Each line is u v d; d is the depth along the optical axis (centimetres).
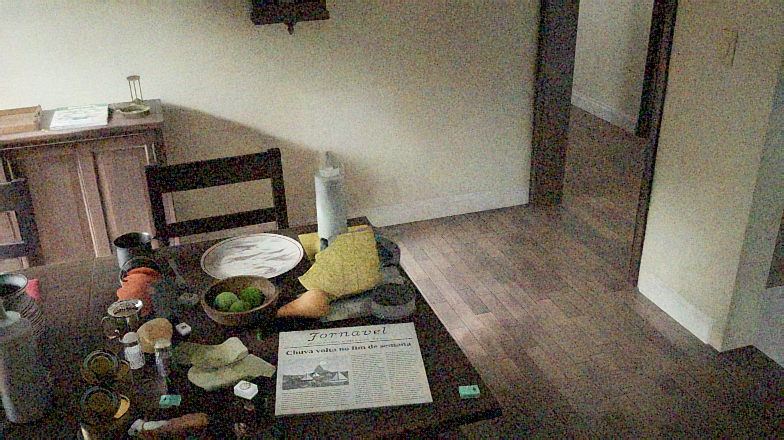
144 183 296.7
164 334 148.9
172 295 172.1
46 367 147.2
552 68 365.8
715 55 252.8
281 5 307.4
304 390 137.4
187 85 322.1
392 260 181.9
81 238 299.9
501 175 391.7
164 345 140.9
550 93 371.3
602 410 245.3
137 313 152.9
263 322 160.6
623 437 233.2
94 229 297.7
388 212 377.8
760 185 245.2
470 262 342.4
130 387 132.5
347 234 177.7
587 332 287.5
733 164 252.4
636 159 461.5
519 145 387.5
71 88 307.9
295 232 201.7
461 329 291.6
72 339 156.2
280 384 139.2
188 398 137.3
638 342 280.5
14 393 127.9
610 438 232.9
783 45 224.6
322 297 158.3
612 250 350.0
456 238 365.7
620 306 304.3
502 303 308.7
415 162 372.5
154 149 290.1
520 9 356.2
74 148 284.5
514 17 357.0
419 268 338.3
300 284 175.5
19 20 291.6
